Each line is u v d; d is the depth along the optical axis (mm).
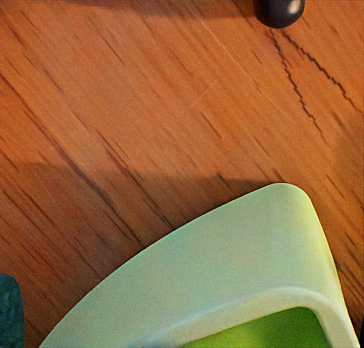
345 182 113
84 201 124
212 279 87
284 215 98
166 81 110
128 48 109
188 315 79
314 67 105
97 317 107
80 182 122
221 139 113
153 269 109
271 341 123
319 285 76
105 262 130
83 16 107
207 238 106
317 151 111
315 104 107
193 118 112
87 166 120
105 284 126
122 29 107
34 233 130
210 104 111
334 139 110
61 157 121
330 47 103
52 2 107
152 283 101
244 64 106
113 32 108
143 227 125
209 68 108
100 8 106
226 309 76
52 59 112
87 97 114
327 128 109
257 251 88
